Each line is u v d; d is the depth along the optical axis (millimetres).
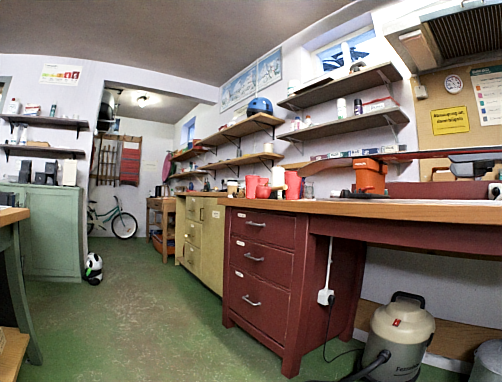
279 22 1606
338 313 1071
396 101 1064
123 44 1809
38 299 1134
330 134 1423
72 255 1615
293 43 1771
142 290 1784
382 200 630
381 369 669
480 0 335
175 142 4445
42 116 1567
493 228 344
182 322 1355
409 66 900
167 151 4264
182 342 1121
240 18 1580
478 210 352
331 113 1456
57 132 1829
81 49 1728
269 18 1564
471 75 666
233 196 1235
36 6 924
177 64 2314
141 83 2351
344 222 744
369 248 1184
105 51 1866
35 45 1398
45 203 1486
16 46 1274
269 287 1030
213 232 1772
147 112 3831
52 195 1527
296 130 1458
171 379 792
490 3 305
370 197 647
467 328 609
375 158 689
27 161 1450
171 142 4594
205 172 3023
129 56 2042
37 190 1436
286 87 1840
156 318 1354
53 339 801
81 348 828
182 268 2566
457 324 658
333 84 1230
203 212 1953
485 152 386
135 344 1011
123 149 3783
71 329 959
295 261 906
